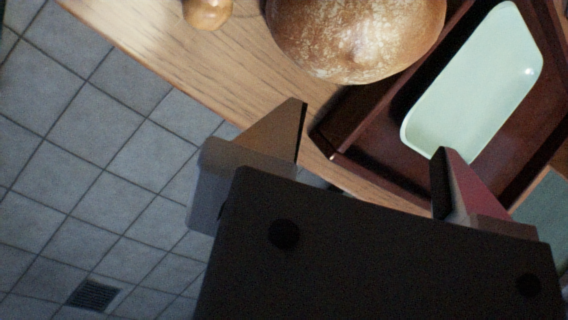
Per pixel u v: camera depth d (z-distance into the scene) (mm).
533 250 104
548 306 91
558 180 1260
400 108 345
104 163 1121
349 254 87
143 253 1340
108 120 1077
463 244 99
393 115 344
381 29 217
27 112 932
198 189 111
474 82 379
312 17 214
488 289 90
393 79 297
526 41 377
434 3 239
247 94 268
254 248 80
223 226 82
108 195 1170
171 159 1245
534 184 628
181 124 1213
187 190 1329
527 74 413
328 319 74
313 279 80
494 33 363
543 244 107
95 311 1326
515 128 478
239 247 79
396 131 356
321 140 303
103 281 1292
